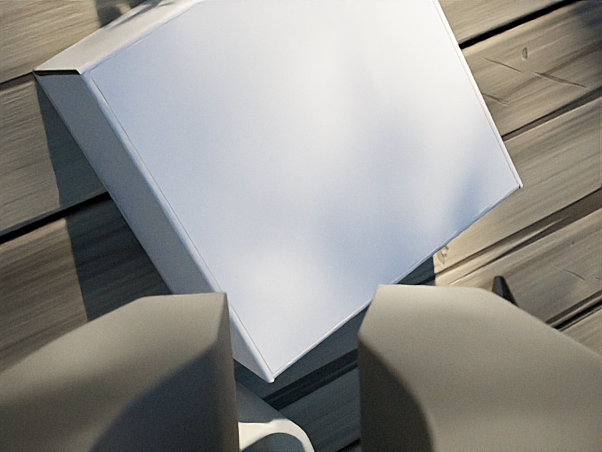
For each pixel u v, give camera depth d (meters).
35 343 0.321
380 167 0.295
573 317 0.424
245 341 0.283
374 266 0.298
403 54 0.293
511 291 0.395
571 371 0.098
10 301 0.316
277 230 0.283
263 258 0.282
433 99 0.300
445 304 0.123
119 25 0.295
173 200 0.268
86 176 0.322
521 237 0.400
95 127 0.278
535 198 0.401
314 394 0.368
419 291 0.130
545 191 0.403
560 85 0.399
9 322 0.317
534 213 0.402
